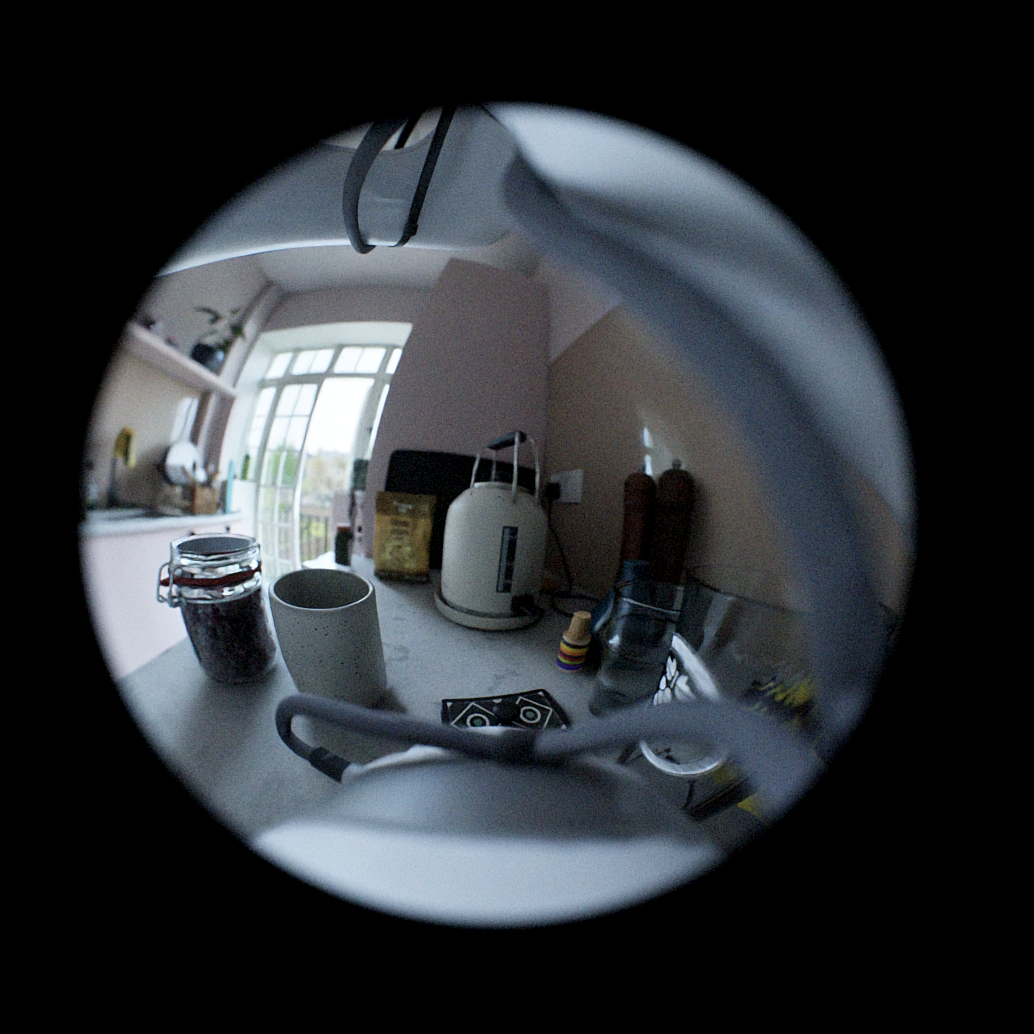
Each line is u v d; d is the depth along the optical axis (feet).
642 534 0.935
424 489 1.886
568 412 1.905
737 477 0.551
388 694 0.412
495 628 0.889
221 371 1.414
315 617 0.259
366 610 0.359
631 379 1.137
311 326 2.531
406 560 1.352
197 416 1.293
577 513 1.724
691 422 0.766
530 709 0.400
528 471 2.230
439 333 1.856
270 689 0.228
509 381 2.153
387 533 1.324
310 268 1.553
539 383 2.271
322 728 0.215
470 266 1.840
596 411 1.524
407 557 1.353
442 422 1.963
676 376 0.795
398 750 0.240
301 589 0.395
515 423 2.198
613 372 1.294
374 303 2.988
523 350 2.189
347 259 1.766
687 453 0.814
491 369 2.081
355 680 0.295
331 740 0.196
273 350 2.676
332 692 0.253
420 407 1.883
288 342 2.699
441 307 1.816
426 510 1.423
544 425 2.308
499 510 0.927
